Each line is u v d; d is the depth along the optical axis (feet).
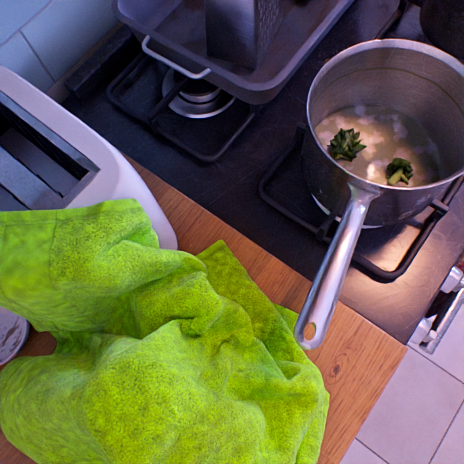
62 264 1.065
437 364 4.281
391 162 1.673
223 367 1.244
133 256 1.154
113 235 1.103
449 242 1.701
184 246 1.736
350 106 1.769
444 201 1.708
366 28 2.116
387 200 1.364
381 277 1.670
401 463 3.995
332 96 1.647
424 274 1.662
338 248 1.187
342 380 1.515
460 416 4.101
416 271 1.669
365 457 4.033
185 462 1.048
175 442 1.021
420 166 1.659
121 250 1.144
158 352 1.089
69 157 1.219
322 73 1.437
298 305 1.620
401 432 4.087
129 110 1.970
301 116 1.959
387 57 1.513
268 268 1.680
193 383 1.079
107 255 1.115
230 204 1.825
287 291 1.642
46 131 1.222
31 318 1.338
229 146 1.878
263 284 1.658
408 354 4.333
